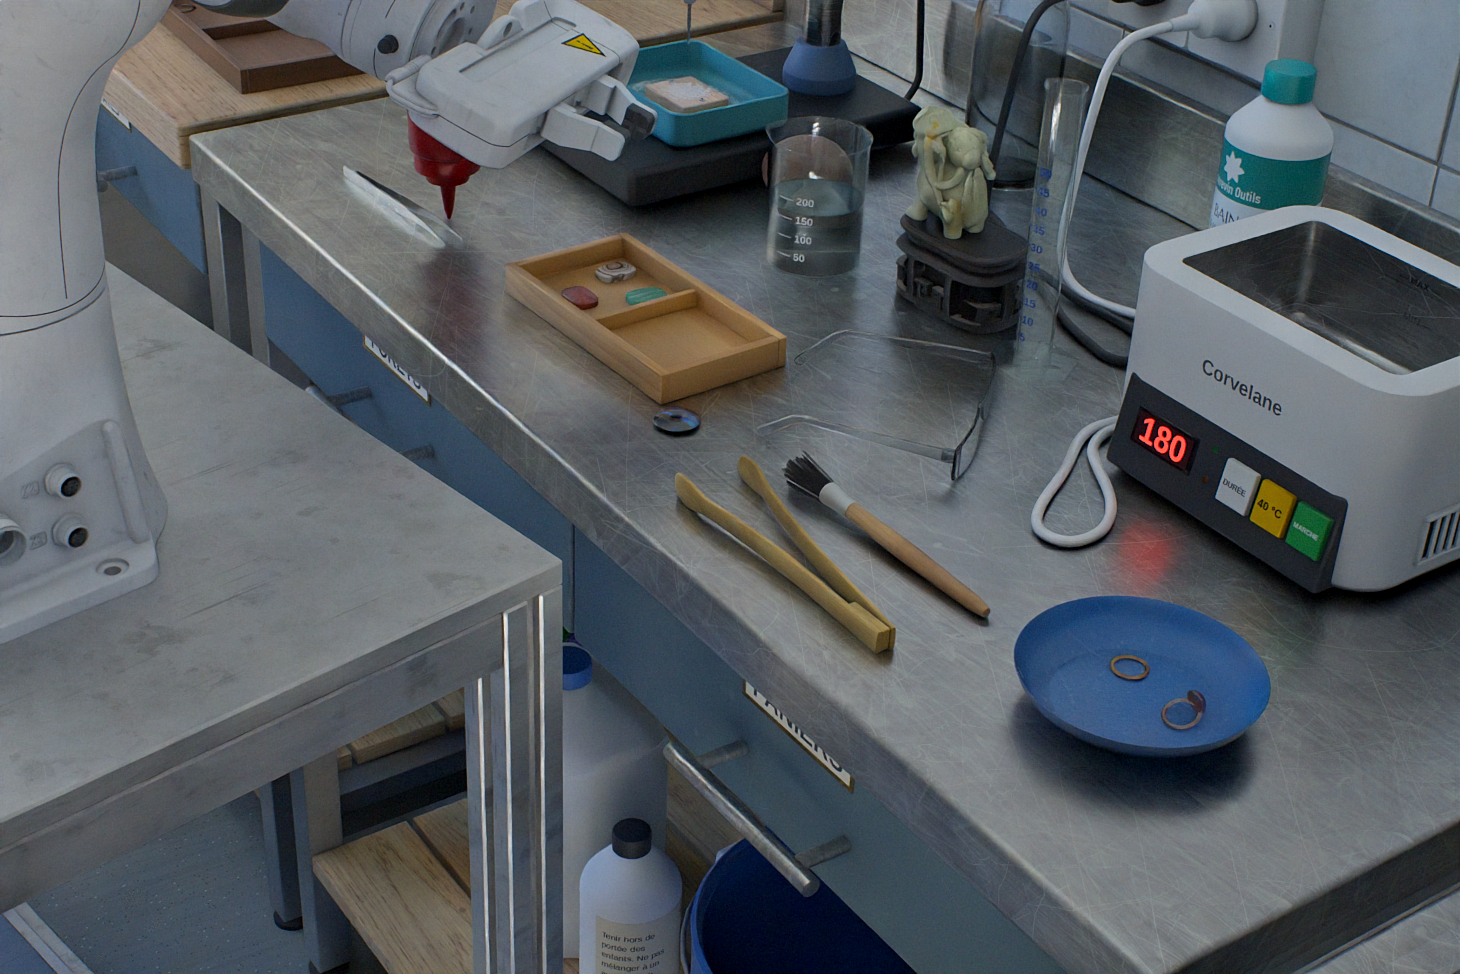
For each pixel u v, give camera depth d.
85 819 0.976
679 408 1.332
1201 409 1.228
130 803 0.992
